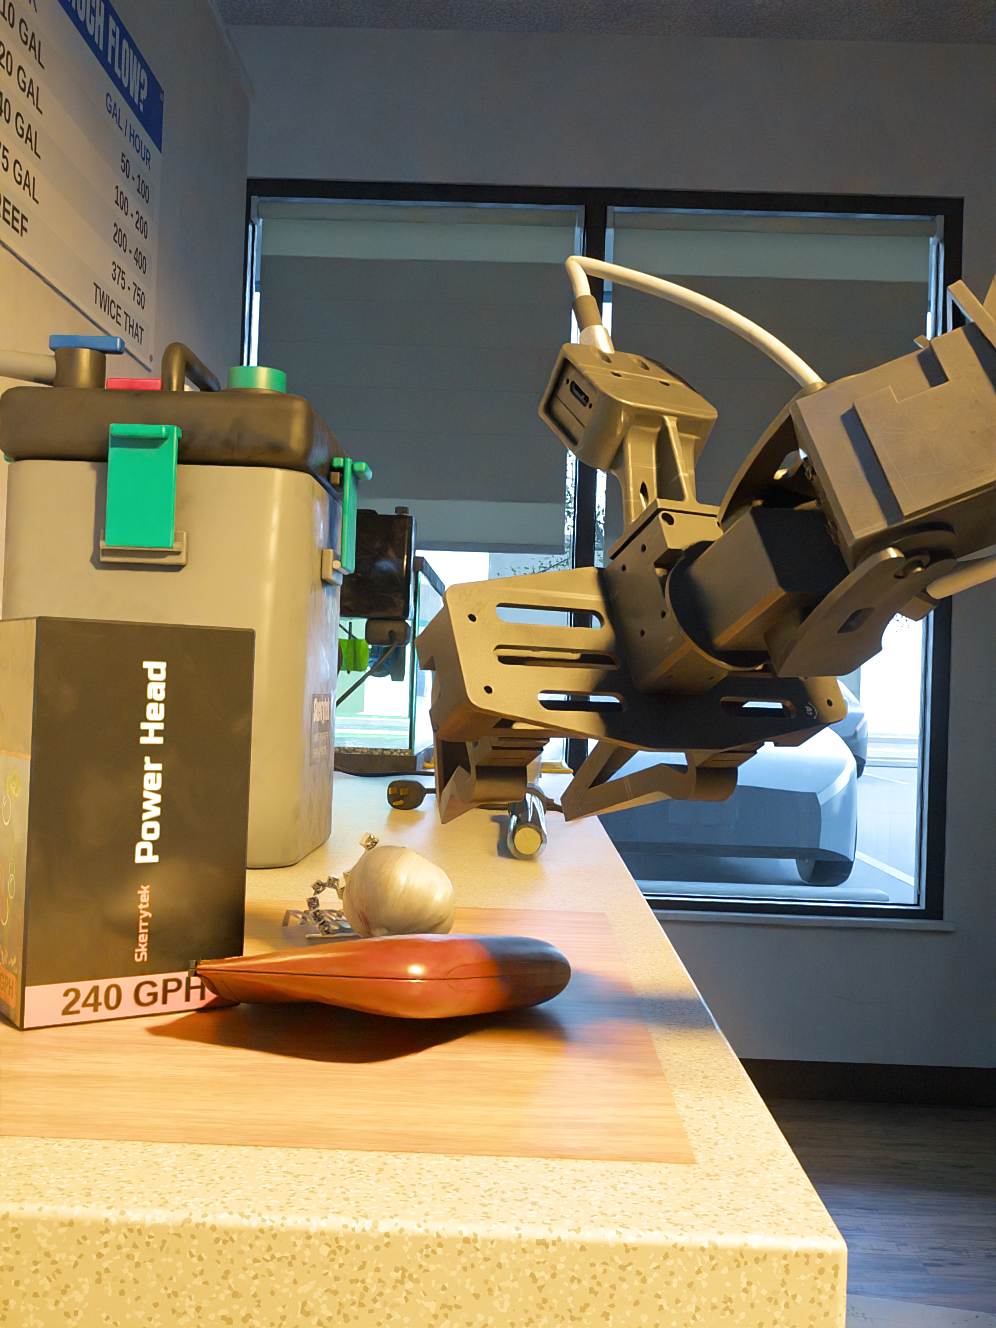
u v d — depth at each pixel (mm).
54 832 450
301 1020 473
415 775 1846
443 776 477
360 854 955
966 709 3410
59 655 450
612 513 3475
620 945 642
